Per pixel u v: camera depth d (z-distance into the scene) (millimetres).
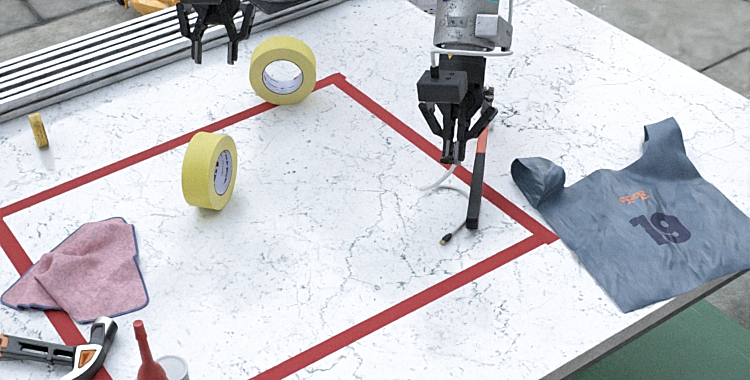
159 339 1557
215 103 2054
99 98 2082
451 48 1611
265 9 2252
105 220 1776
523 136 1932
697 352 2197
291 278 1652
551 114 1985
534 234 1714
